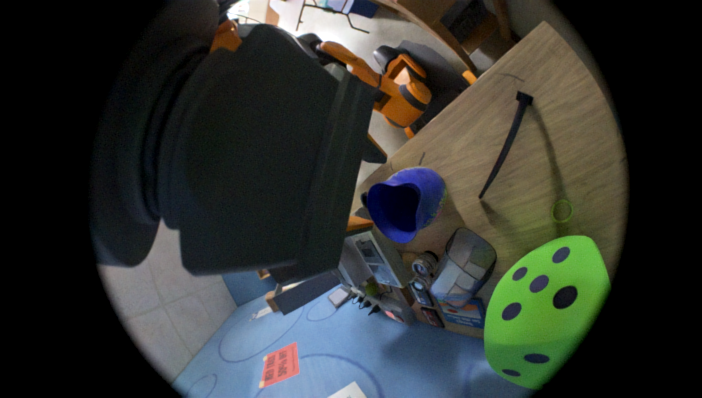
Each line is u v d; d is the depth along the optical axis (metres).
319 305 0.967
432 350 0.282
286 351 0.485
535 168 0.115
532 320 0.053
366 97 0.066
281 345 0.545
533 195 0.124
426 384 0.174
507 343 0.057
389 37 0.881
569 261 0.055
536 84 0.078
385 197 0.266
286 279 0.055
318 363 0.378
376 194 0.240
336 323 0.663
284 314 0.948
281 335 0.654
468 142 0.185
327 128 0.053
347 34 1.164
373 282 0.652
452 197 0.237
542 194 0.112
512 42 0.326
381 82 0.439
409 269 0.321
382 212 0.252
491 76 0.119
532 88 0.084
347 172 0.064
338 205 0.063
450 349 0.252
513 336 0.058
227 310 1.231
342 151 0.059
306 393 0.219
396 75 0.770
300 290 1.095
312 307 0.968
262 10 1.869
